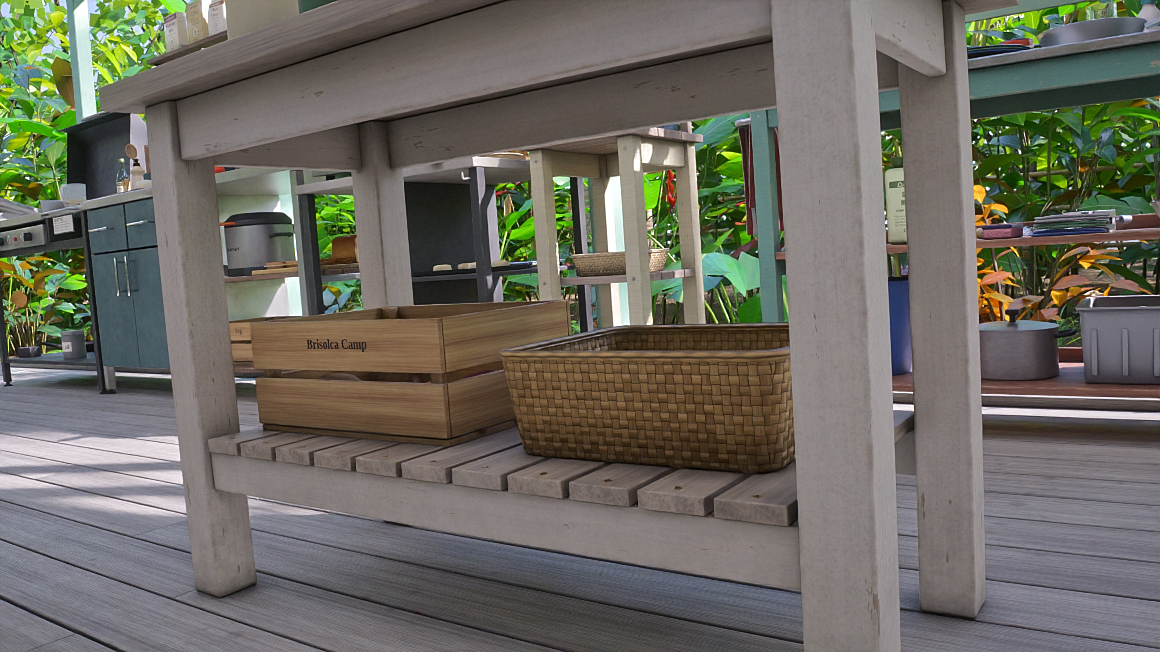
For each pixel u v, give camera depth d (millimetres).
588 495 915
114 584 1434
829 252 738
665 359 928
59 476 2307
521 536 985
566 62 885
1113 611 1070
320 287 3106
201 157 1291
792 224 754
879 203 760
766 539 812
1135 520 1388
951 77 1035
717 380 902
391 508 1106
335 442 1231
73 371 5334
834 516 759
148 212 3655
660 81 1300
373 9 963
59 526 1811
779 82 747
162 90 1224
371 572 1423
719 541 840
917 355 1092
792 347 766
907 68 1063
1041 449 1881
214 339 1344
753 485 864
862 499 743
